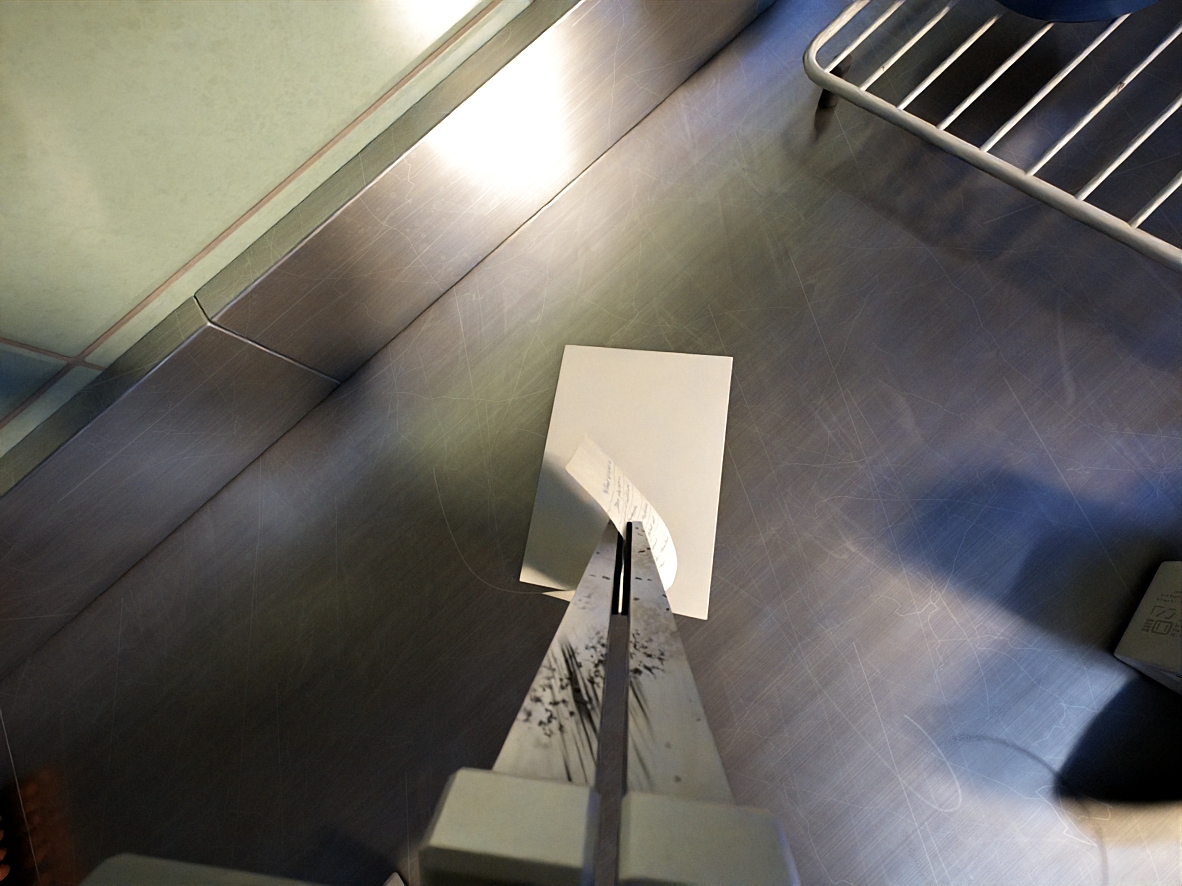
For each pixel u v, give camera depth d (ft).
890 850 0.601
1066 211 0.684
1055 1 0.720
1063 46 0.852
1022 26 0.879
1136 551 0.633
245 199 0.677
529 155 0.870
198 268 0.702
